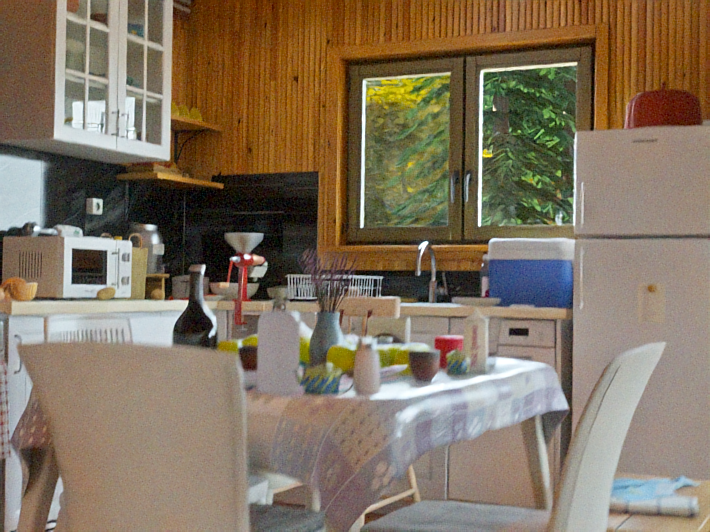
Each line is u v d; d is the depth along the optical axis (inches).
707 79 183.04
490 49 202.04
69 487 81.09
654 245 162.64
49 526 156.60
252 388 89.53
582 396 166.68
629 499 105.21
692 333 159.94
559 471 168.87
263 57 220.42
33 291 154.12
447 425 88.10
